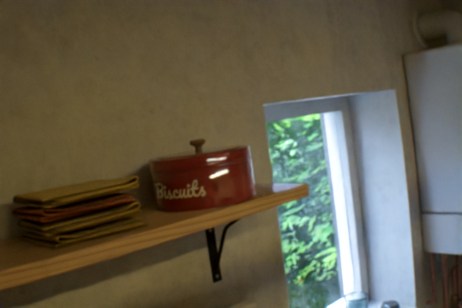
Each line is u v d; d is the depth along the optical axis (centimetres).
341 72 145.9
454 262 193.1
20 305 82.9
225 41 116.8
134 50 100.7
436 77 161.3
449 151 161.7
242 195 88.9
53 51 89.3
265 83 124.8
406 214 169.5
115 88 97.6
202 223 80.9
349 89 148.1
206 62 112.8
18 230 83.6
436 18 172.7
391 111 168.4
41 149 87.2
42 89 87.7
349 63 148.9
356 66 151.3
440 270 184.3
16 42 84.7
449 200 164.1
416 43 178.6
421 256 174.0
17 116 84.5
